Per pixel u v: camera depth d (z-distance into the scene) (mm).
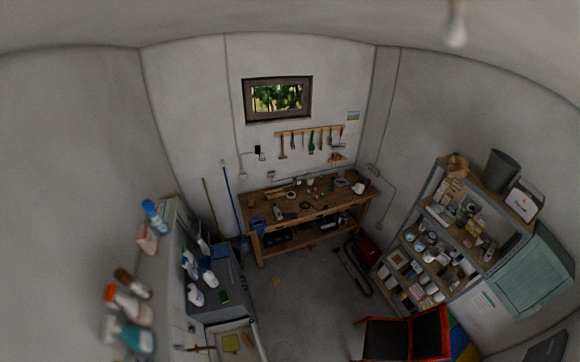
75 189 411
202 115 1487
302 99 1779
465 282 1039
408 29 684
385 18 603
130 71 877
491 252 800
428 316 1025
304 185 2273
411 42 1007
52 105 286
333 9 605
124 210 732
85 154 486
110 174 660
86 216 448
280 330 1614
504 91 648
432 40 748
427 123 1358
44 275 186
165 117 1363
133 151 925
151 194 1100
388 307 1741
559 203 364
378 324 1269
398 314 1576
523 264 515
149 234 767
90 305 319
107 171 637
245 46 1280
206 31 989
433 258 1220
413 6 379
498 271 688
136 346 346
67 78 339
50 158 295
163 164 1438
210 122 1550
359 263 2279
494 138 815
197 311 1070
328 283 2072
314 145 2038
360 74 1769
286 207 1963
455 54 880
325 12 666
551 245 351
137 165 959
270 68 1460
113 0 211
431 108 1277
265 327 1636
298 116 1875
